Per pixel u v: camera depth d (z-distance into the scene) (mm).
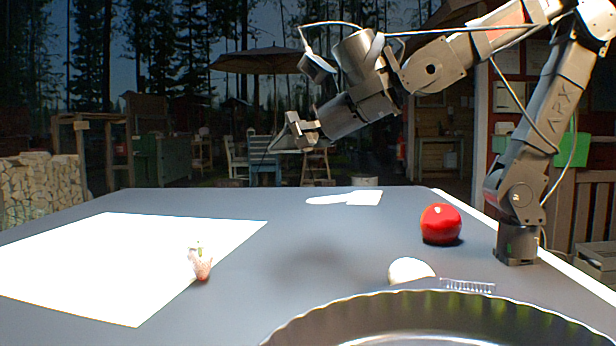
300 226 730
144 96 6287
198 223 759
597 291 392
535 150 465
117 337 330
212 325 361
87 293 421
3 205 2339
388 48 474
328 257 554
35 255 545
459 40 458
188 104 12655
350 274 488
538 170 468
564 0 433
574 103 450
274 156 5114
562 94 450
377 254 562
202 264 456
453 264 508
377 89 471
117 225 741
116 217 809
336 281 467
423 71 459
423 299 329
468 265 501
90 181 7162
